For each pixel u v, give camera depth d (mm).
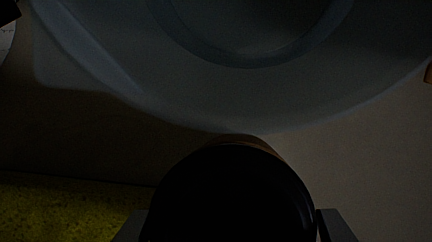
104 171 321
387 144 307
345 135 308
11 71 316
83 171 322
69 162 322
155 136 316
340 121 307
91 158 320
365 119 306
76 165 322
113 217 292
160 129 315
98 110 316
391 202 311
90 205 292
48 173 323
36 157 323
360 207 313
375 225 314
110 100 315
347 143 308
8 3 274
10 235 297
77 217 293
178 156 316
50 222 295
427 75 265
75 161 321
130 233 217
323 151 310
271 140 311
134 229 220
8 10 274
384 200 312
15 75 316
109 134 317
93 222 292
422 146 306
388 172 309
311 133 309
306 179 313
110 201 291
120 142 318
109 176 321
